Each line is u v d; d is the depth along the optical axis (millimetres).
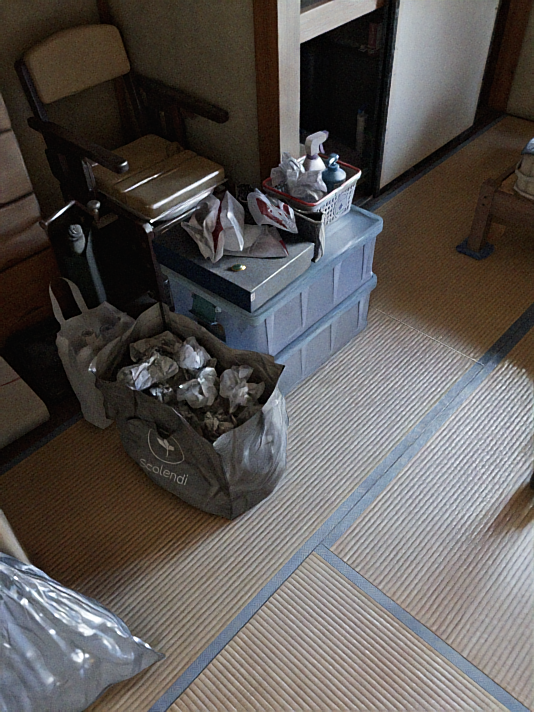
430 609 1717
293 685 1594
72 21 2597
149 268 2462
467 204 3104
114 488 2014
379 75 2759
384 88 2779
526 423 2150
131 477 2041
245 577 1794
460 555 1823
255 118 2403
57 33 2338
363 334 2479
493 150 3469
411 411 2200
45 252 2394
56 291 2518
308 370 2298
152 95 2589
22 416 2127
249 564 1821
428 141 3290
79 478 2045
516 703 1553
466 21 3001
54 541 1891
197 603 1746
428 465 2042
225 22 2244
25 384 2229
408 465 2044
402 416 2186
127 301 2660
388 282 2700
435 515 1915
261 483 1835
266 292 1839
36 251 2360
